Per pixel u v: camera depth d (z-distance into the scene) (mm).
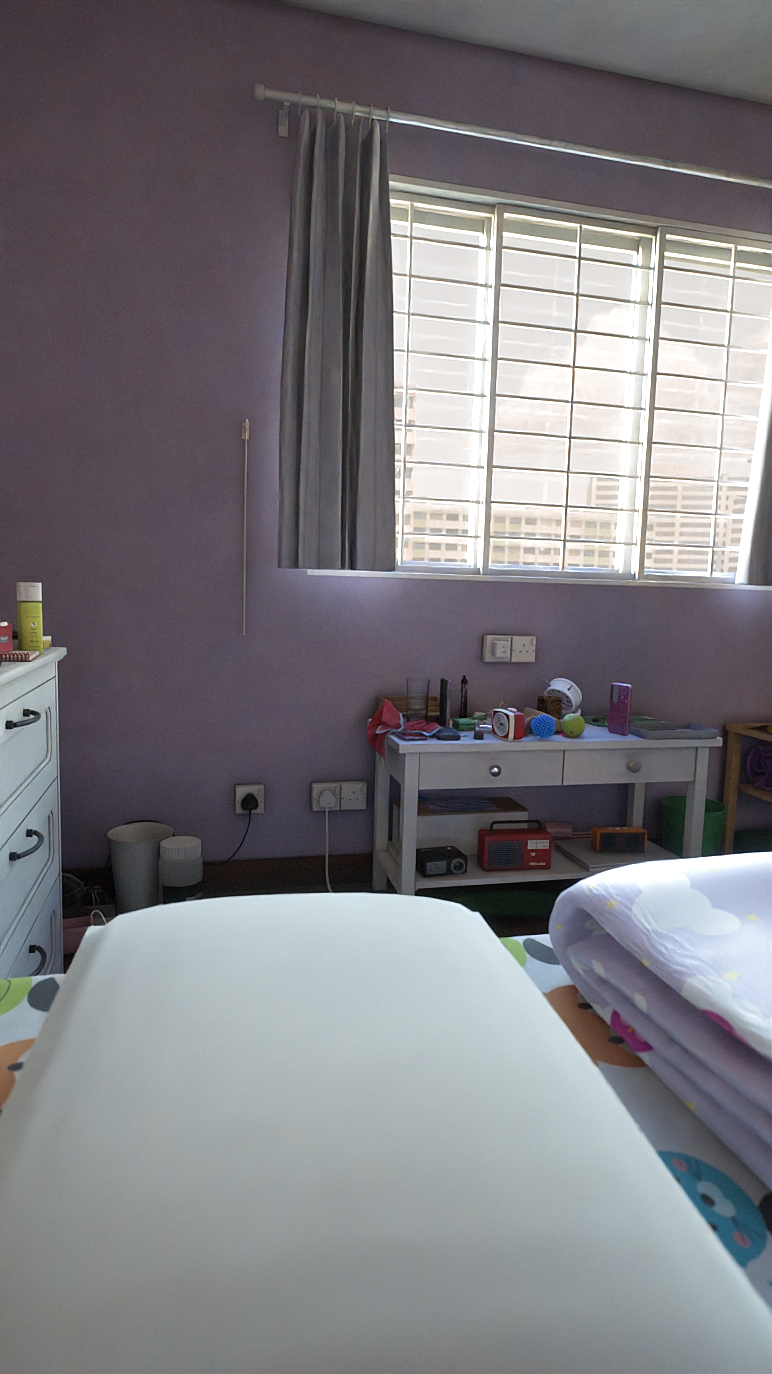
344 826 2505
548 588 2574
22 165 2076
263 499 2325
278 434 2313
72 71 2078
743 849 2760
